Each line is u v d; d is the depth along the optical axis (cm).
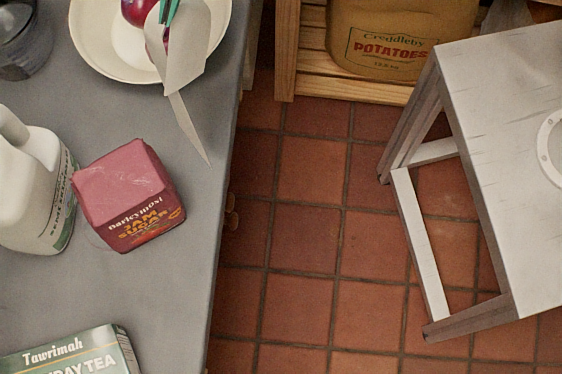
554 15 144.5
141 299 82.5
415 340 162.4
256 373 160.3
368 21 143.2
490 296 164.8
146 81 84.8
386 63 157.7
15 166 66.2
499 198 102.3
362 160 172.1
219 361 160.8
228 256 166.5
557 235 101.1
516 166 103.4
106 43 88.6
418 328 163.0
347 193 170.2
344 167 171.6
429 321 163.4
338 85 168.4
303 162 171.8
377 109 175.1
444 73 106.7
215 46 83.1
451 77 106.5
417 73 162.8
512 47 107.9
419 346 162.1
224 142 86.9
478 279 165.7
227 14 84.9
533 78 106.7
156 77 86.1
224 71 89.1
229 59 89.5
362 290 165.0
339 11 147.7
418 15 139.1
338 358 161.3
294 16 133.5
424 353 161.7
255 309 163.7
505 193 102.5
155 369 80.6
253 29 159.7
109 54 87.9
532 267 100.0
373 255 166.9
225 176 86.3
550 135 102.5
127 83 88.6
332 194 170.1
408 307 164.1
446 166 172.0
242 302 164.0
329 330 162.7
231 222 154.0
